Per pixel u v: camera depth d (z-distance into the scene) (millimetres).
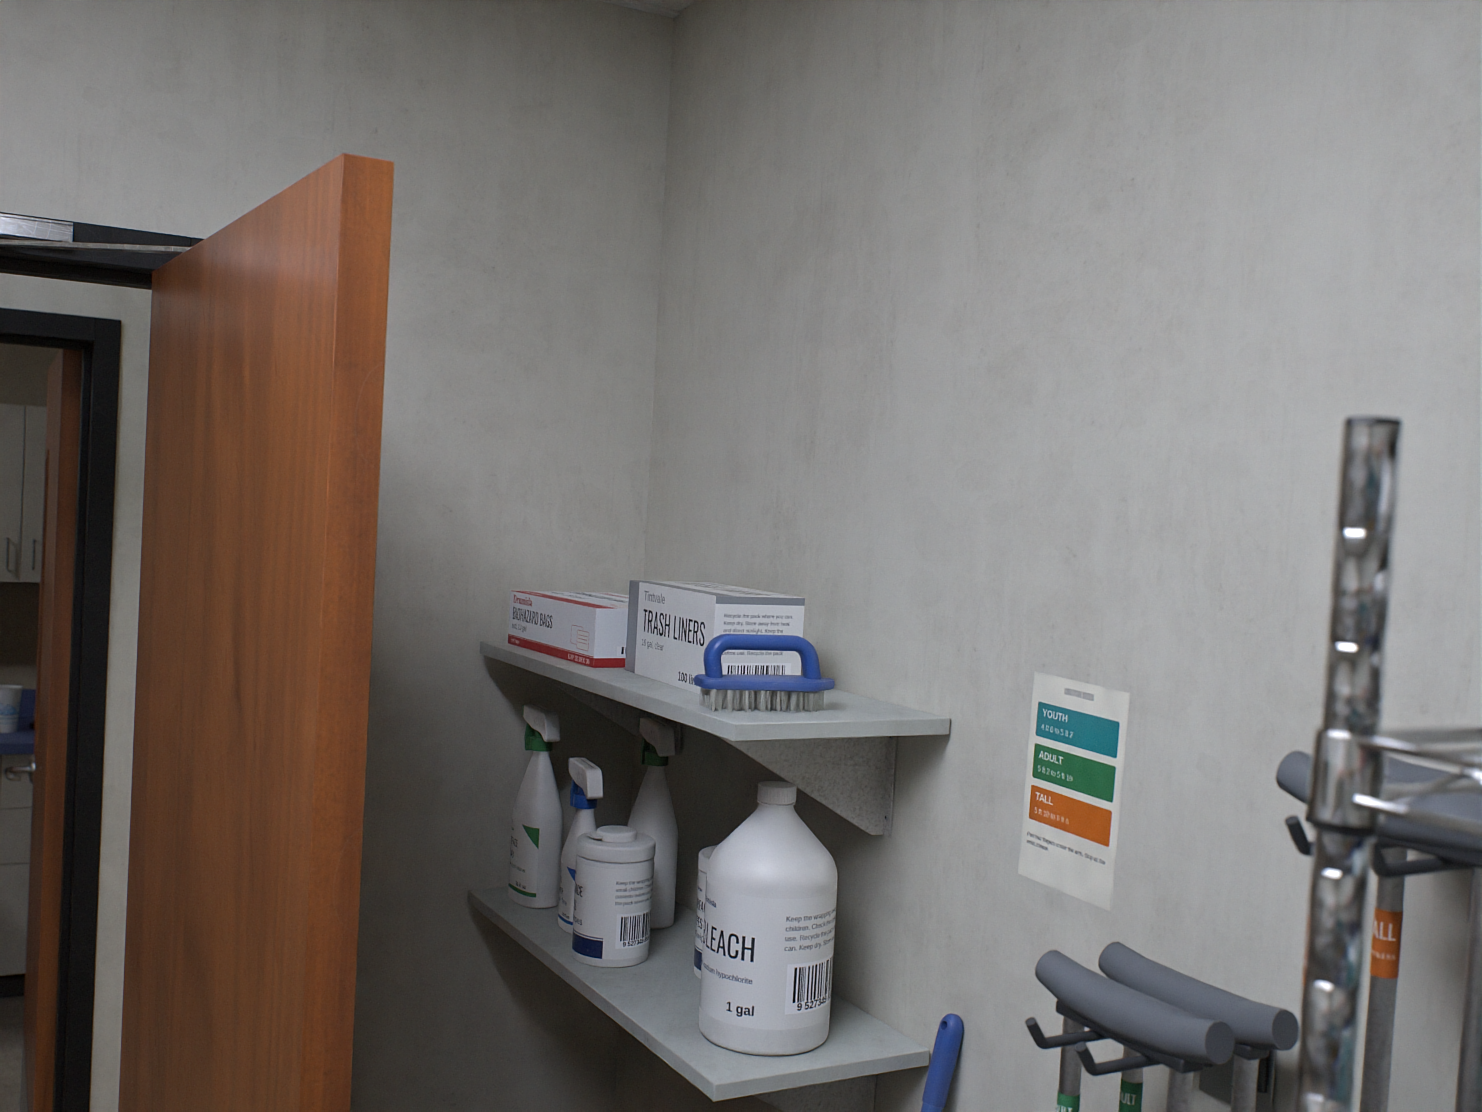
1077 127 1506
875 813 1754
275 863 1317
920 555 1720
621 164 2315
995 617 1597
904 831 1731
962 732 1641
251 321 1459
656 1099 2278
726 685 1598
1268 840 1266
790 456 1985
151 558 1909
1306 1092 659
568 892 2032
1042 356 1542
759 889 1609
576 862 1923
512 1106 2321
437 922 2242
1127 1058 1177
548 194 2259
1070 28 1520
